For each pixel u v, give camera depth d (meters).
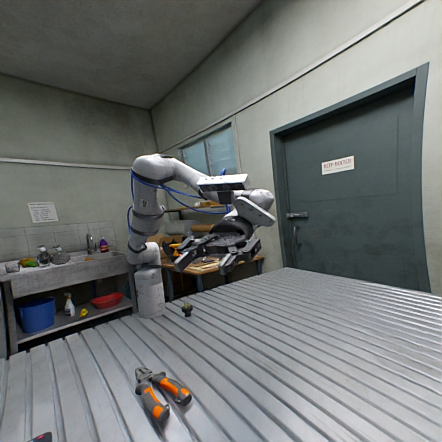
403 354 0.659
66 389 0.641
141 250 0.912
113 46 2.319
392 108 1.559
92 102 3.110
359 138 1.692
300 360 0.644
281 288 1.158
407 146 1.525
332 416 0.503
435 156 1.361
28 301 2.641
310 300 1.000
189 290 3.200
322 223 1.960
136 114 3.394
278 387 0.566
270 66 1.999
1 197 2.641
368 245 1.745
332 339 0.726
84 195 3.020
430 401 0.530
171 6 1.974
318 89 1.746
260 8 2.013
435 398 0.537
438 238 1.397
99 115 3.143
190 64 2.586
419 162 1.402
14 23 2.120
